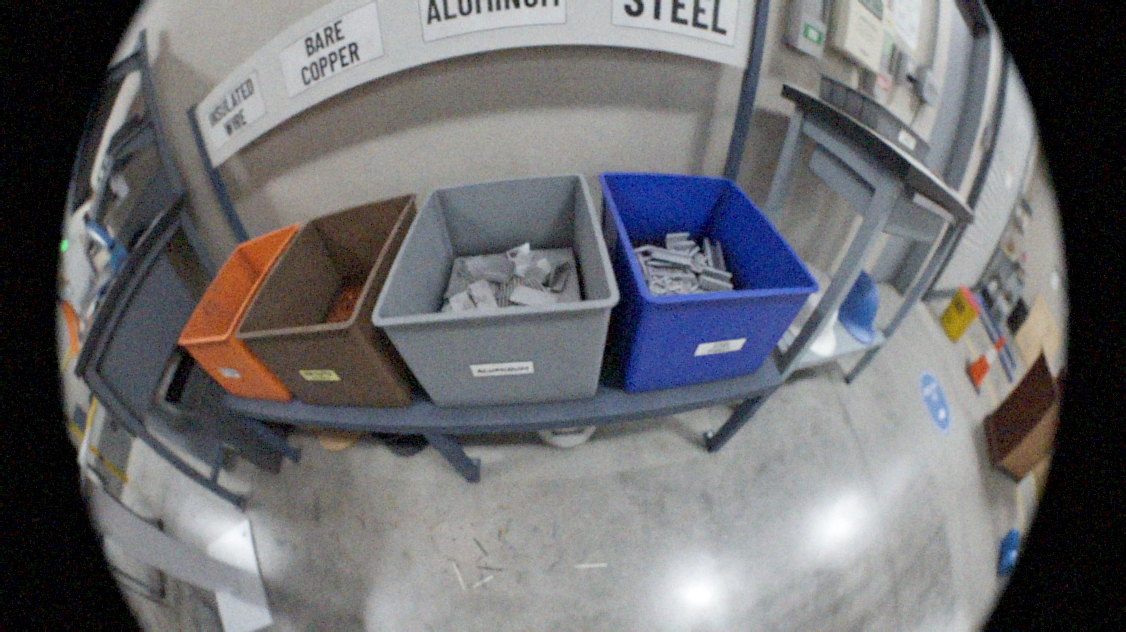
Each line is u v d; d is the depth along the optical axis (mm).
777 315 442
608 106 636
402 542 697
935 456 607
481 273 639
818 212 850
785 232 915
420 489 808
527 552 708
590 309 380
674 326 433
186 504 497
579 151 714
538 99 615
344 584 576
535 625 577
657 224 715
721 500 766
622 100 626
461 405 554
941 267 1023
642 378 534
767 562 616
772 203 718
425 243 561
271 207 654
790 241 945
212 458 552
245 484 690
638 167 752
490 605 608
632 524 750
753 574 603
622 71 576
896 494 599
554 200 655
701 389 575
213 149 393
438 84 557
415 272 511
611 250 598
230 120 372
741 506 744
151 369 321
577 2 414
